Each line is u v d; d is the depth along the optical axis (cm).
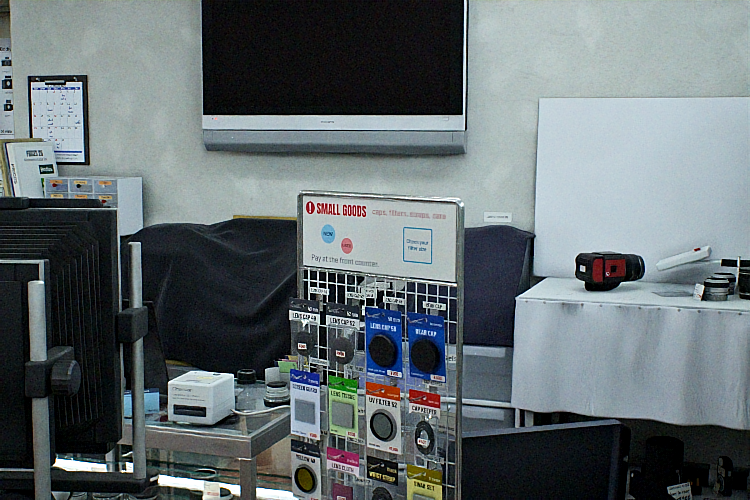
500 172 344.0
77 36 391.0
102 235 99.3
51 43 395.1
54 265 92.9
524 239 328.9
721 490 310.7
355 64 345.9
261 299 339.5
